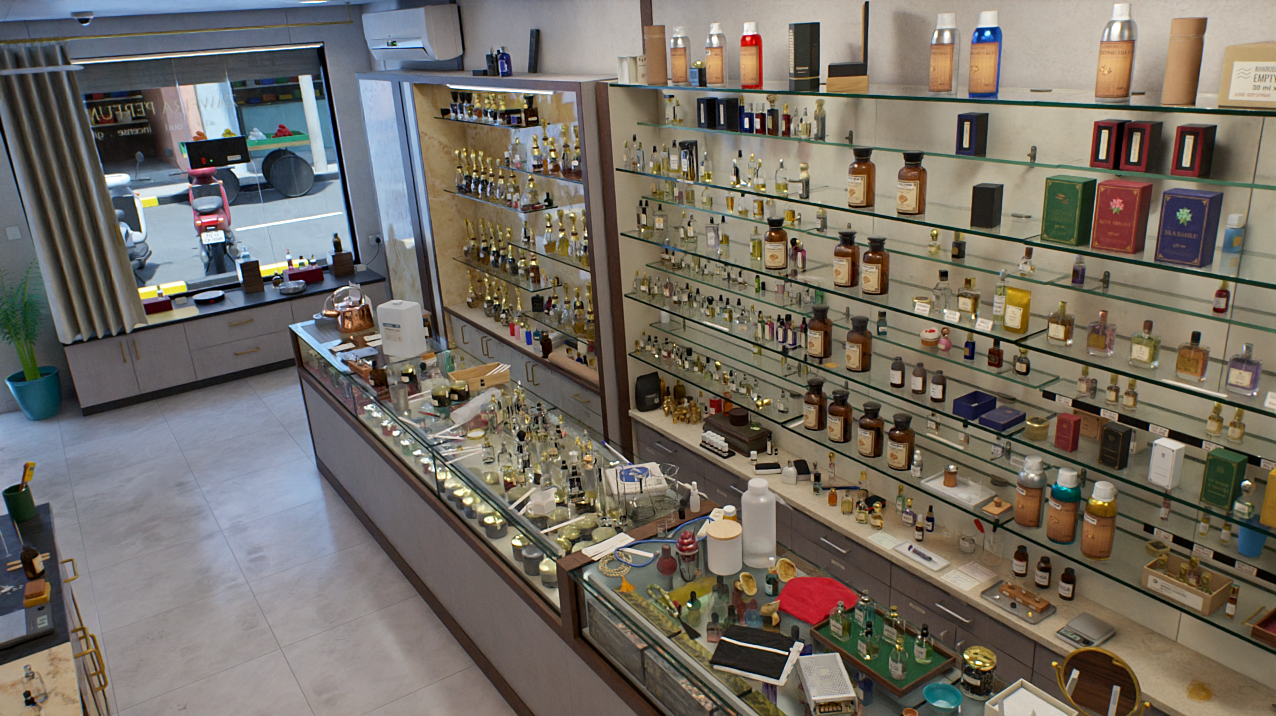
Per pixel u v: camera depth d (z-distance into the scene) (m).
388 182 6.620
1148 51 2.406
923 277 3.199
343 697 3.498
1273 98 1.994
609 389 4.669
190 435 5.932
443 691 3.496
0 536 2.933
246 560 4.463
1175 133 2.394
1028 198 2.790
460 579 3.551
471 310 6.188
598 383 4.725
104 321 6.214
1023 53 2.696
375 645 3.783
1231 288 2.373
